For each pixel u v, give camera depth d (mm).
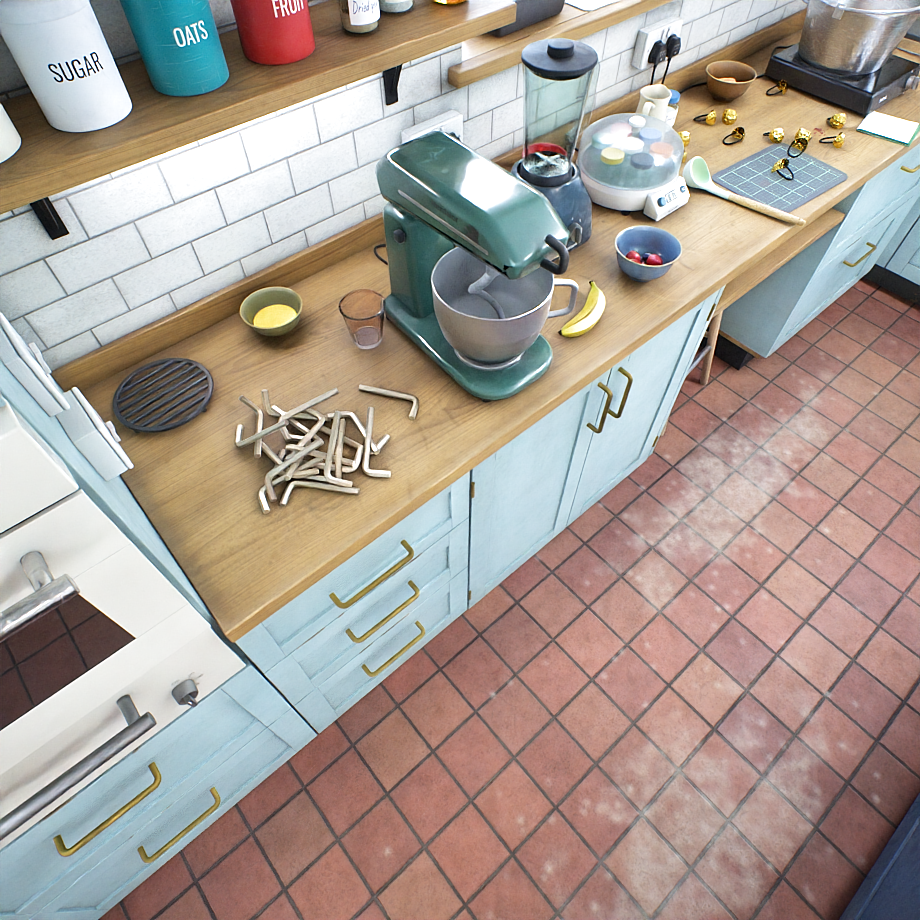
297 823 1535
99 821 1058
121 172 992
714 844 1508
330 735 1652
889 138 1684
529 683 1729
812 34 1760
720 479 2123
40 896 1072
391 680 1735
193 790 1230
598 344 1238
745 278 1629
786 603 1864
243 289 1265
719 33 1841
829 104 1809
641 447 1914
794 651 1780
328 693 1421
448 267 1122
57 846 967
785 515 2040
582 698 1706
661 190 1451
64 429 722
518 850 1501
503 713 1684
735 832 1522
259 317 1255
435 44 973
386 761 1615
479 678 1738
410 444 1095
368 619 1299
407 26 973
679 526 2017
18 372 618
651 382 1572
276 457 1051
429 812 1548
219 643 932
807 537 1993
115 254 1067
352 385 1176
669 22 1621
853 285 2709
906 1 1755
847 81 1753
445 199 935
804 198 1527
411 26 973
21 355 610
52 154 755
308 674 1269
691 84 1879
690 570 1927
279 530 996
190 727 1049
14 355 611
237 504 1024
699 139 1696
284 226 1257
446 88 1310
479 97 1385
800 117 1765
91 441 725
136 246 1083
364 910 1434
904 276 2548
